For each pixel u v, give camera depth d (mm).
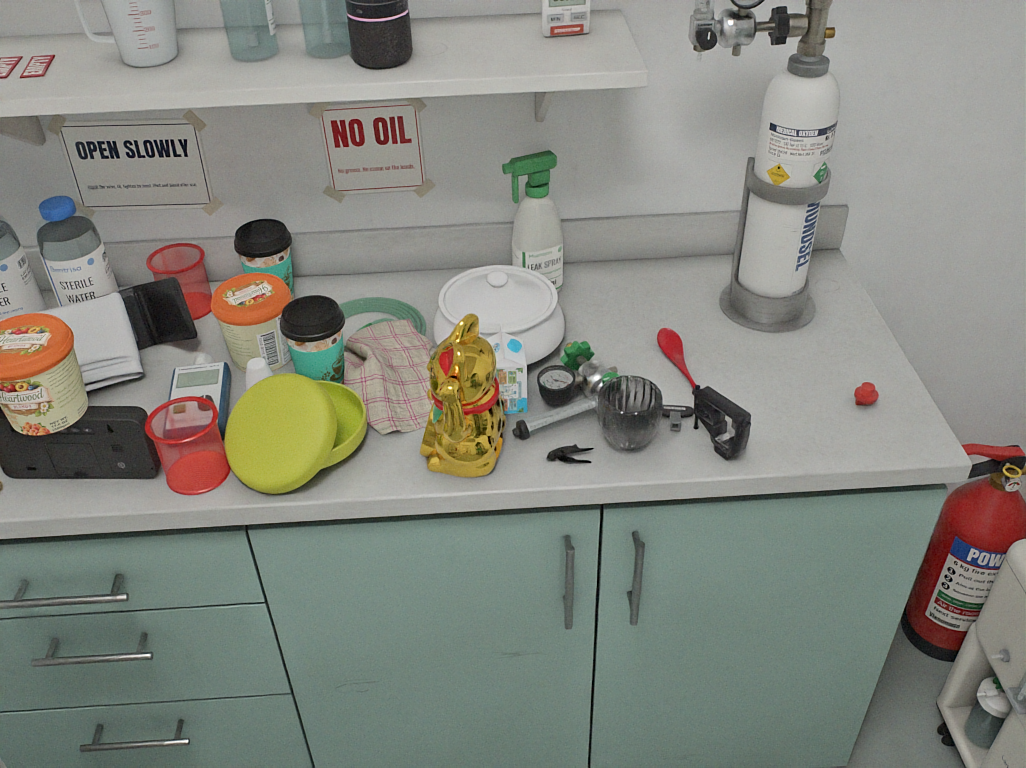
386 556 1334
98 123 1472
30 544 1280
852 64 1483
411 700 1553
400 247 1621
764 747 1703
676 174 1583
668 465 1269
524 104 1494
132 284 1636
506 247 1633
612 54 1270
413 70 1244
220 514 1237
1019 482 1780
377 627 1431
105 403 1397
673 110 1514
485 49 1295
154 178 1534
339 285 1623
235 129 1492
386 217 1602
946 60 1488
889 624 1498
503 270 1494
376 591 1380
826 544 1371
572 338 1491
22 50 1336
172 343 1507
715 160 1572
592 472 1263
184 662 1457
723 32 1249
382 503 1241
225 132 1494
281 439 1227
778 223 1401
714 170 1583
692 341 1478
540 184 1470
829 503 1318
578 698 1576
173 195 1554
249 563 1327
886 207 1645
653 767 1724
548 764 1698
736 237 1646
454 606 1411
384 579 1364
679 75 1479
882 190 1624
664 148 1553
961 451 1276
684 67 1471
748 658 1533
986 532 1819
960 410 1949
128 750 1596
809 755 1729
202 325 1543
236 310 1376
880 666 1568
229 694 1514
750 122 1534
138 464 1256
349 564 1340
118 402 1398
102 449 1241
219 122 1484
